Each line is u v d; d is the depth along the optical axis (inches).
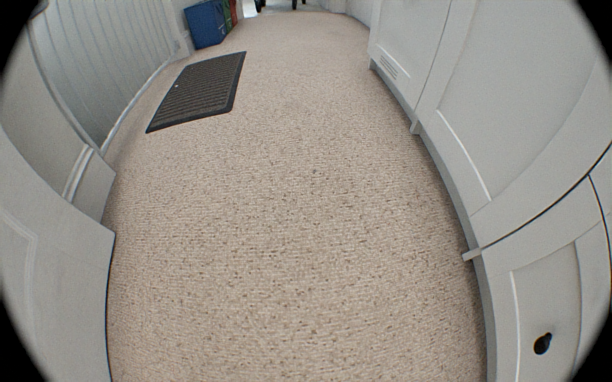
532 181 6.60
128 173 19.47
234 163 19.66
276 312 12.63
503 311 7.60
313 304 12.96
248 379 9.65
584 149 2.48
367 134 21.62
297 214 16.73
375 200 17.31
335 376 9.93
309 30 43.80
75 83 30.19
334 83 27.45
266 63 31.90
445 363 9.28
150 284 12.95
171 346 10.30
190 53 39.31
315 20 51.19
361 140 21.11
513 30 4.85
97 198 15.59
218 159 20.00
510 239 8.34
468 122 12.02
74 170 11.94
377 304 12.75
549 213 5.26
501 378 4.68
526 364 3.32
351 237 15.61
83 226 10.27
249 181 18.49
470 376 7.81
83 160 13.40
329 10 61.77
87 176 13.98
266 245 15.33
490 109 9.45
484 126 10.41
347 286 13.60
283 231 15.95
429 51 13.91
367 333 11.63
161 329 10.96
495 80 8.19
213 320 12.01
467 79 10.86
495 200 9.89
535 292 5.42
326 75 28.82
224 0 38.06
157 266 13.90
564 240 3.91
